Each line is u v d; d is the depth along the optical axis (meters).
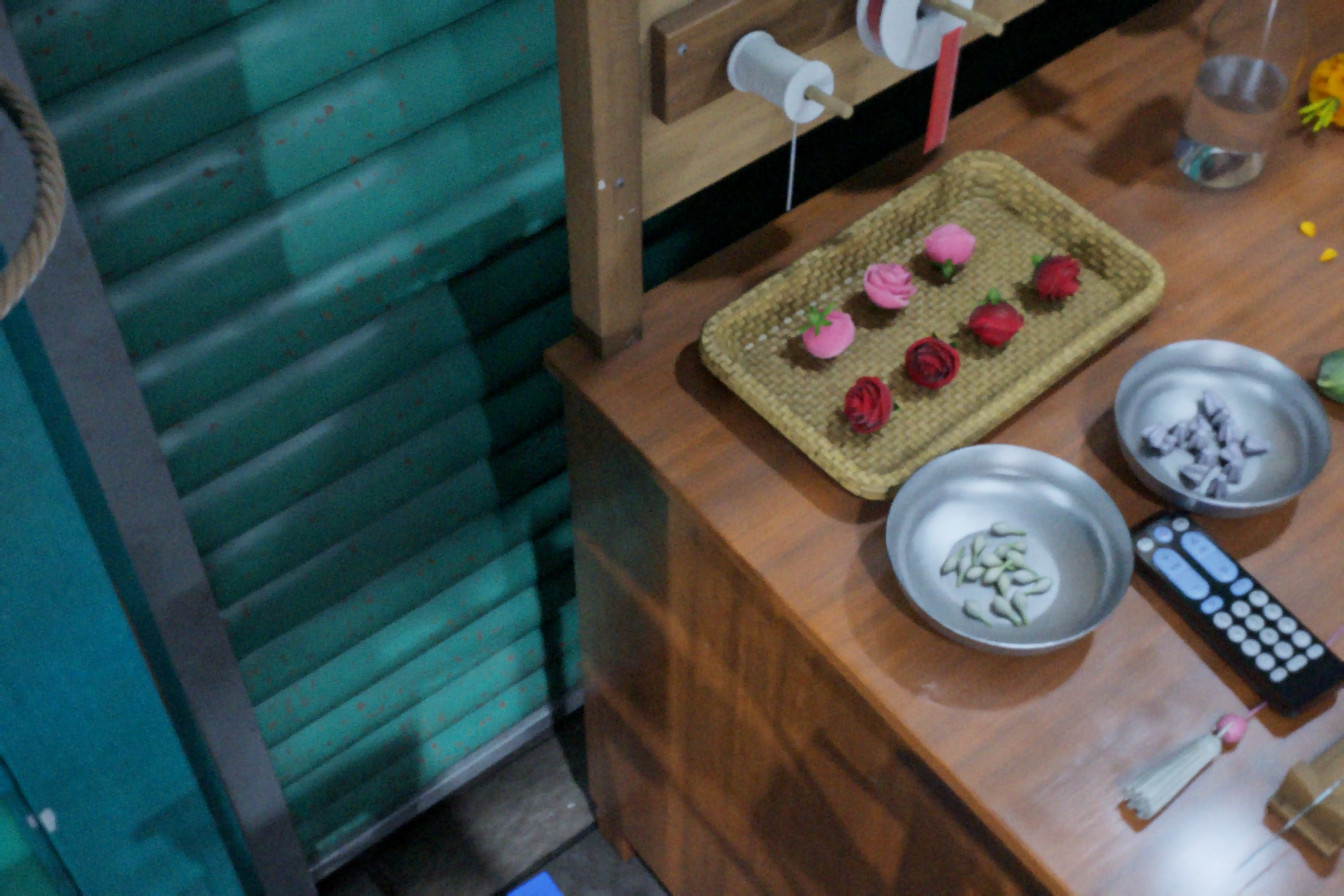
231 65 1.101
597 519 1.384
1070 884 1.016
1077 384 1.242
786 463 1.199
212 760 1.381
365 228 1.265
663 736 1.516
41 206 0.692
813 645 1.131
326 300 1.290
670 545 1.287
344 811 1.788
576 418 1.313
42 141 0.714
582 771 1.905
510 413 1.525
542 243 1.415
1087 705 1.087
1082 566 1.132
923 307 1.283
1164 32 1.473
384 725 1.748
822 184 1.602
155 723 0.925
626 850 1.820
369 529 1.520
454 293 1.384
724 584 1.240
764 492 1.184
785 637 1.200
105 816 0.949
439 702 1.773
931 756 1.070
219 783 1.404
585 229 1.166
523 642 1.811
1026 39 1.682
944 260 1.284
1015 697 1.090
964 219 1.337
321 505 1.448
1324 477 1.193
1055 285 1.262
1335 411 1.228
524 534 1.663
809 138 1.542
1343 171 1.372
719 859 1.558
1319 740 1.073
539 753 1.918
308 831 1.771
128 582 1.180
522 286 1.421
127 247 1.137
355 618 1.576
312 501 1.445
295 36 1.118
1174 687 1.094
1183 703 1.088
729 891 1.580
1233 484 1.178
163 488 1.259
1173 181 1.366
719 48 1.105
